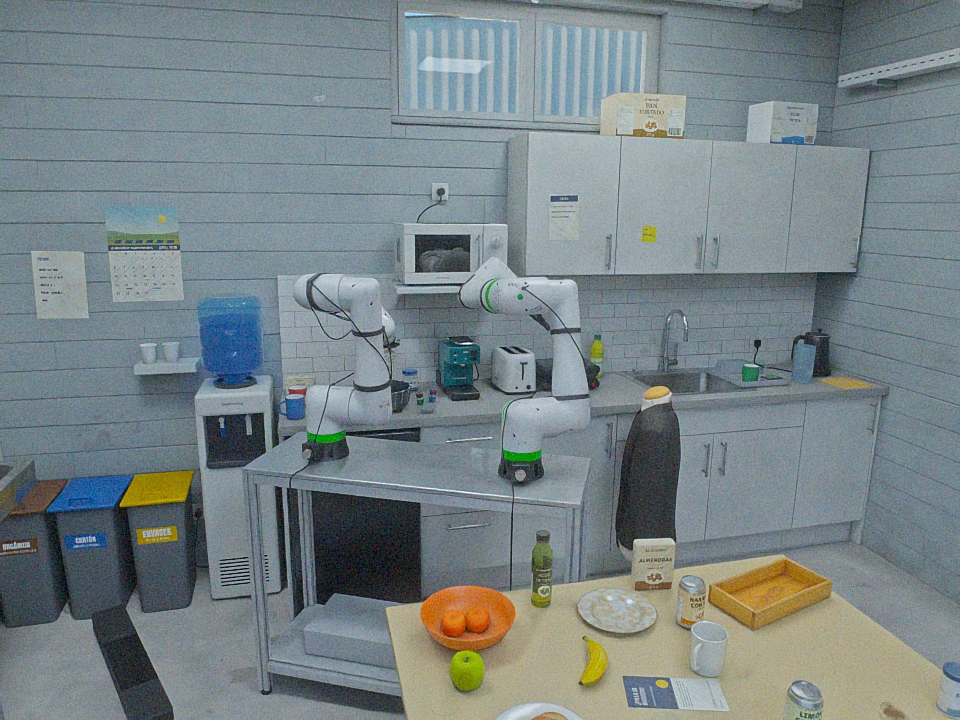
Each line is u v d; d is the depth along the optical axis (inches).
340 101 122.58
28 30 108.44
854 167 137.23
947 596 125.01
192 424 127.83
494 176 132.28
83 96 112.38
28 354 118.34
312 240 126.37
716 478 132.07
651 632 65.64
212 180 120.01
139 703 91.67
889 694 56.94
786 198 134.79
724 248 133.64
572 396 89.01
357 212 127.36
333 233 127.04
